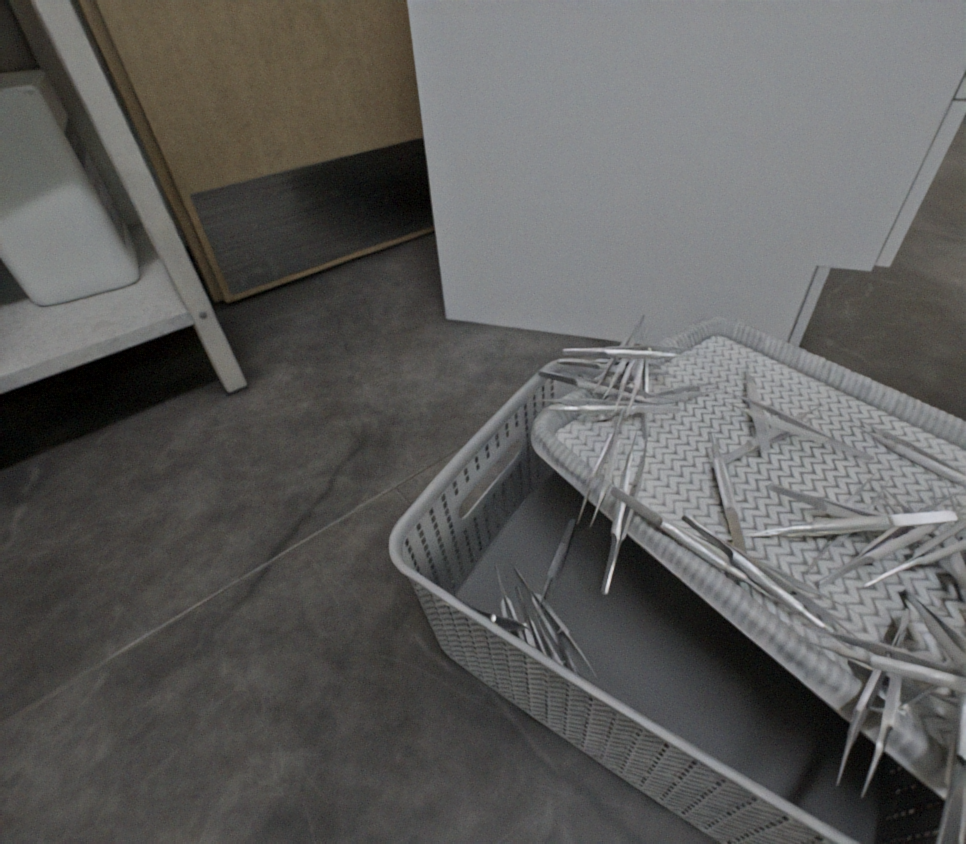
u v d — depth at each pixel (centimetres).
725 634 44.2
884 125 52.8
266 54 78.1
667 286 71.2
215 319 66.6
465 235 75.4
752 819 28.1
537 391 50.6
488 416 67.4
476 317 84.3
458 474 42.4
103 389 75.6
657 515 33.6
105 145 51.5
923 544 31.4
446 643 41.4
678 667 42.3
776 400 45.3
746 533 35.1
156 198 56.1
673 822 34.8
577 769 37.4
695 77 55.0
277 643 45.5
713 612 45.7
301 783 37.4
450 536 44.2
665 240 67.2
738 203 61.7
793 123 55.0
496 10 56.5
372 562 51.5
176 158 77.1
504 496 51.8
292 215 92.3
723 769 25.2
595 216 67.9
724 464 37.8
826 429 42.4
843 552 33.6
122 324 62.0
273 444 65.1
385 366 76.9
